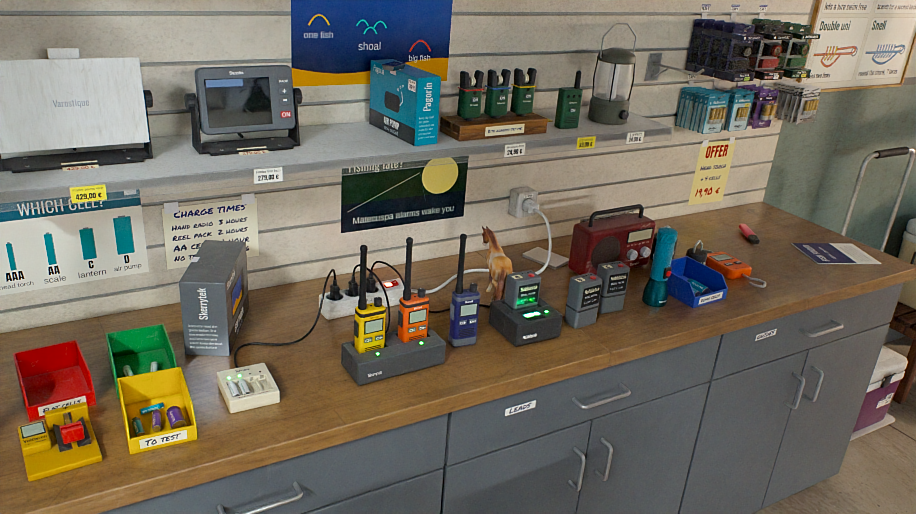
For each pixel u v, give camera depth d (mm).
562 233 2335
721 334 1927
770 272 2203
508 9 1935
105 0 1479
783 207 2905
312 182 1849
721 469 2237
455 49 1903
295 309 1808
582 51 2113
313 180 1849
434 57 1881
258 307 1804
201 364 1573
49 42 1460
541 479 1824
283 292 1881
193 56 1600
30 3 1420
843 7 2613
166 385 1453
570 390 1749
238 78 1525
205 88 1498
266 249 1857
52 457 1273
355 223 1953
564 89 1887
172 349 1506
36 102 1352
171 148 1559
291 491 1450
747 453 2277
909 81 2998
